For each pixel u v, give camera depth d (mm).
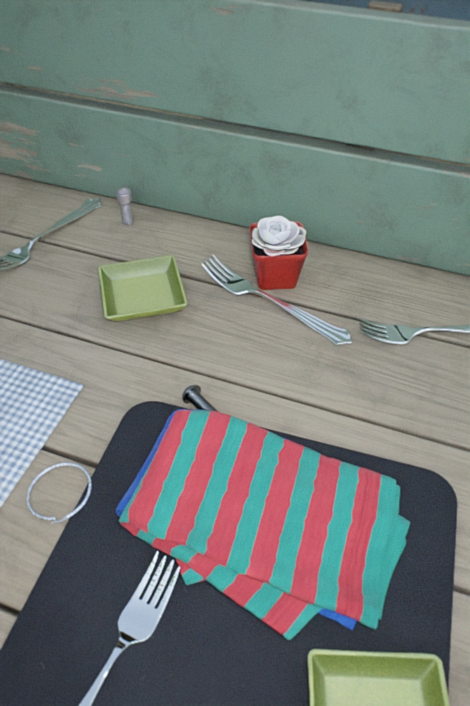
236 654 399
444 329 602
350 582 419
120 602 422
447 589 429
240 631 409
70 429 528
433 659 379
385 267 681
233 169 675
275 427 530
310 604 411
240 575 417
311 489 453
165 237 719
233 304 639
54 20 622
